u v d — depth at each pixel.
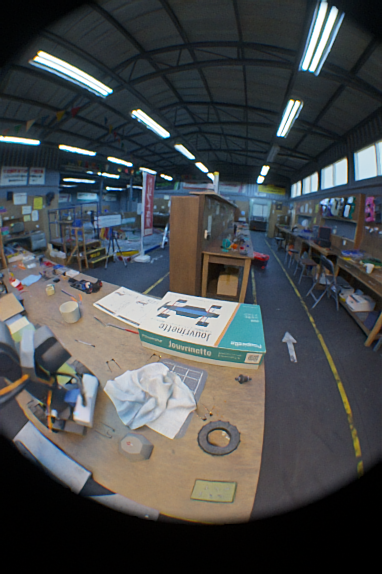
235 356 0.468
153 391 0.345
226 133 4.560
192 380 0.424
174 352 0.523
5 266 0.838
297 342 1.409
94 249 3.276
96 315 0.673
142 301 0.863
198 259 1.963
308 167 4.767
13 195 2.173
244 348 0.463
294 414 0.647
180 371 0.457
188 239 1.947
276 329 1.655
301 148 3.876
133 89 1.528
